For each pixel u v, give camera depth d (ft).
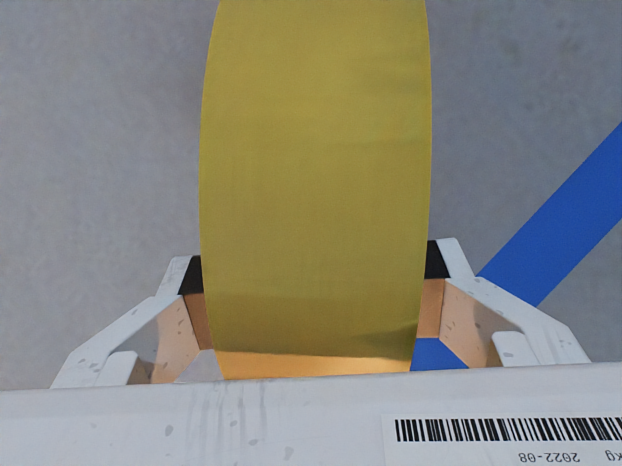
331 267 0.249
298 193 0.242
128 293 0.618
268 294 0.258
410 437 0.184
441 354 0.589
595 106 0.568
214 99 0.248
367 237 0.243
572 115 0.570
